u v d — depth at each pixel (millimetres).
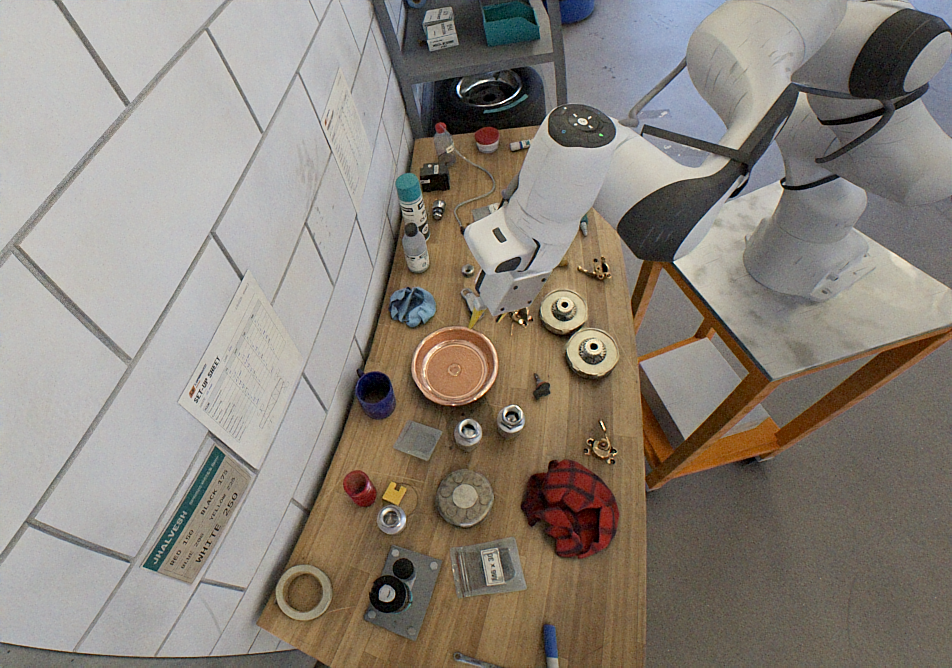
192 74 555
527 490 490
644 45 1738
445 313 884
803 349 299
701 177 222
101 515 400
